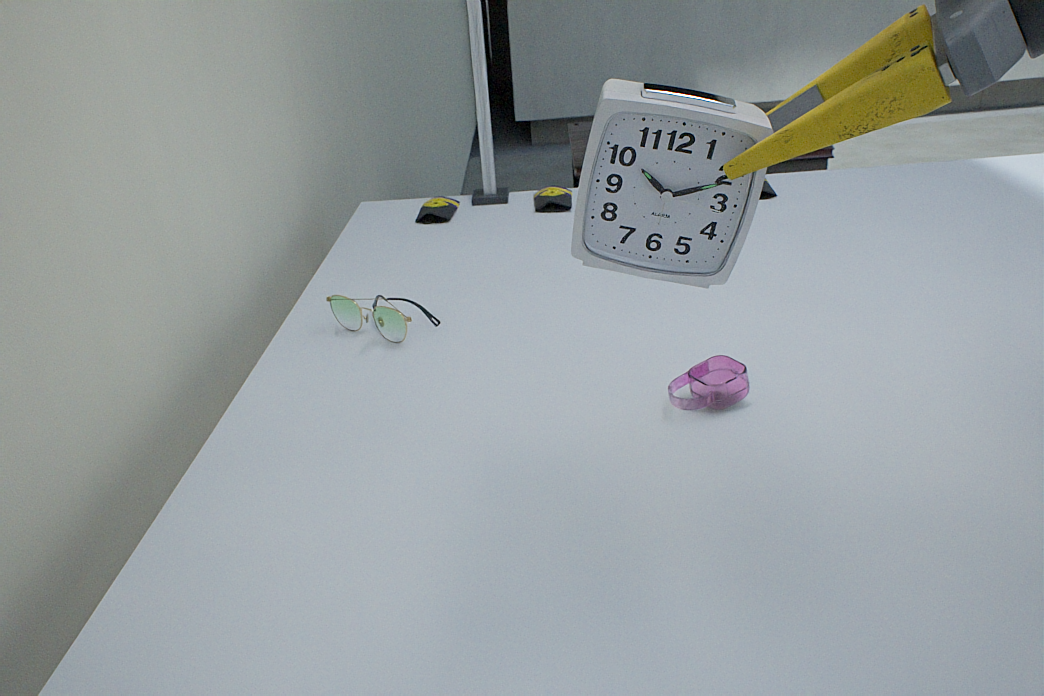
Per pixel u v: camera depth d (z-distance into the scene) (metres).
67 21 0.739
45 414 0.668
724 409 0.788
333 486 0.725
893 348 0.869
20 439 0.635
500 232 1.301
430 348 0.953
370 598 0.598
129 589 0.628
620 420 0.785
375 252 1.261
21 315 0.646
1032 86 5.944
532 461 0.735
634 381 0.849
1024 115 4.898
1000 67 0.420
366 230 1.361
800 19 5.629
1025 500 0.640
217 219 1.044
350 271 1.197
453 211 1.390
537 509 0.674
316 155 1.535
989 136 4.561
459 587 0.601
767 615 0.555
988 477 0.668
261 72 1.254
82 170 0.745
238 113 1.144
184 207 0.950
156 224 0.878
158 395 0.858
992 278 1.005
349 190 1.786
